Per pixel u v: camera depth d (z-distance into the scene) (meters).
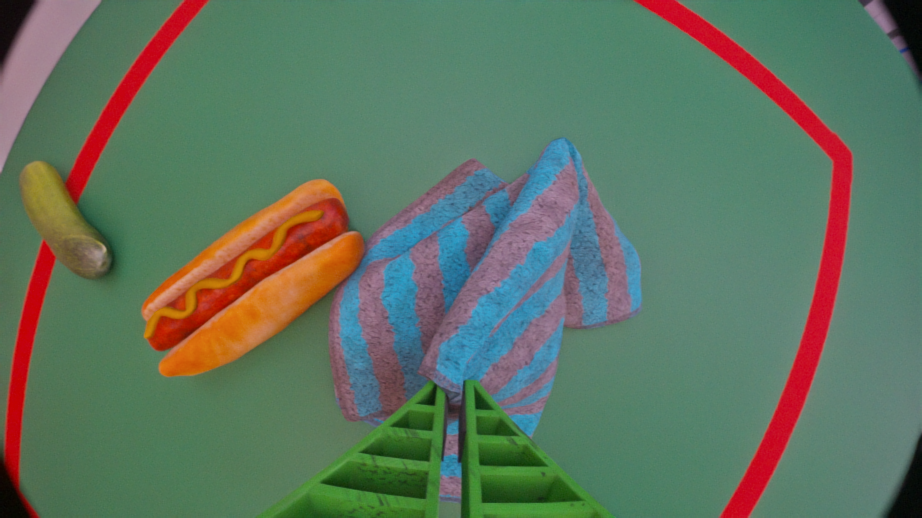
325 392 0.200
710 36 0.242
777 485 0.199
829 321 0.216
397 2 0.232
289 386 0.199
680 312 0.212
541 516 0.058
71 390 0.188
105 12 0.231
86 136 0.213
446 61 0.227
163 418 0.192
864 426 0.206
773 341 0.212
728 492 0.198
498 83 0.226
